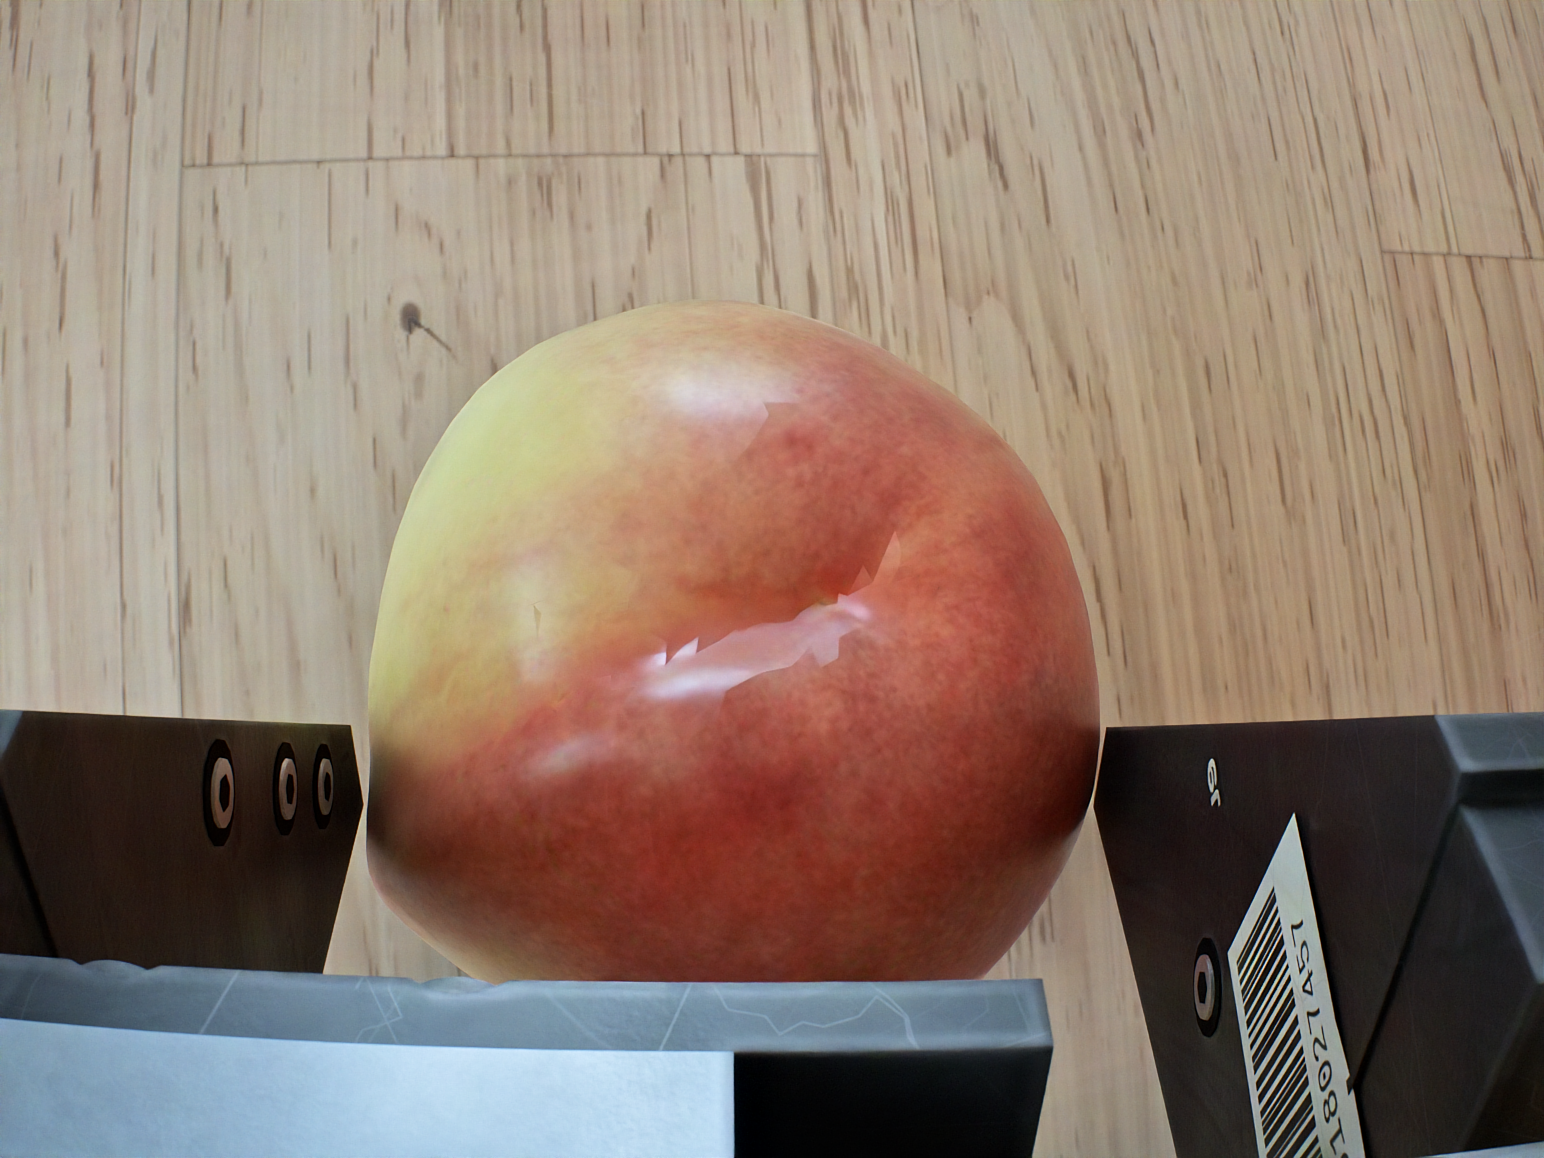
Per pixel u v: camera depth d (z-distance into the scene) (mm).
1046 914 235
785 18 252
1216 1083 136
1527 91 280
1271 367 258
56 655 214
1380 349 263
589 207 240
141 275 226
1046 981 233
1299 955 116
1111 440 250
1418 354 264
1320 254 264
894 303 247
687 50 248
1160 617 247
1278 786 123
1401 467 260
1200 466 252
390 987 74
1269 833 125
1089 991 234
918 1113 75
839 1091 74
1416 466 260
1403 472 260
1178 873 151
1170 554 249
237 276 228
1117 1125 232
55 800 96
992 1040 73
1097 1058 233
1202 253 259
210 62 233
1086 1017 234
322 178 233
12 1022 71
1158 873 159
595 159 242
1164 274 257
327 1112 68
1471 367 266
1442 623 256
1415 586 256
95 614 216
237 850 135
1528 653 259
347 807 177
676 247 242
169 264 227
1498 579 260
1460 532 260
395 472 228
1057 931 235
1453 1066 90
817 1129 75
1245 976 129
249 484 224
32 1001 72
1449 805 92
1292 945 118
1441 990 92
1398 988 99
